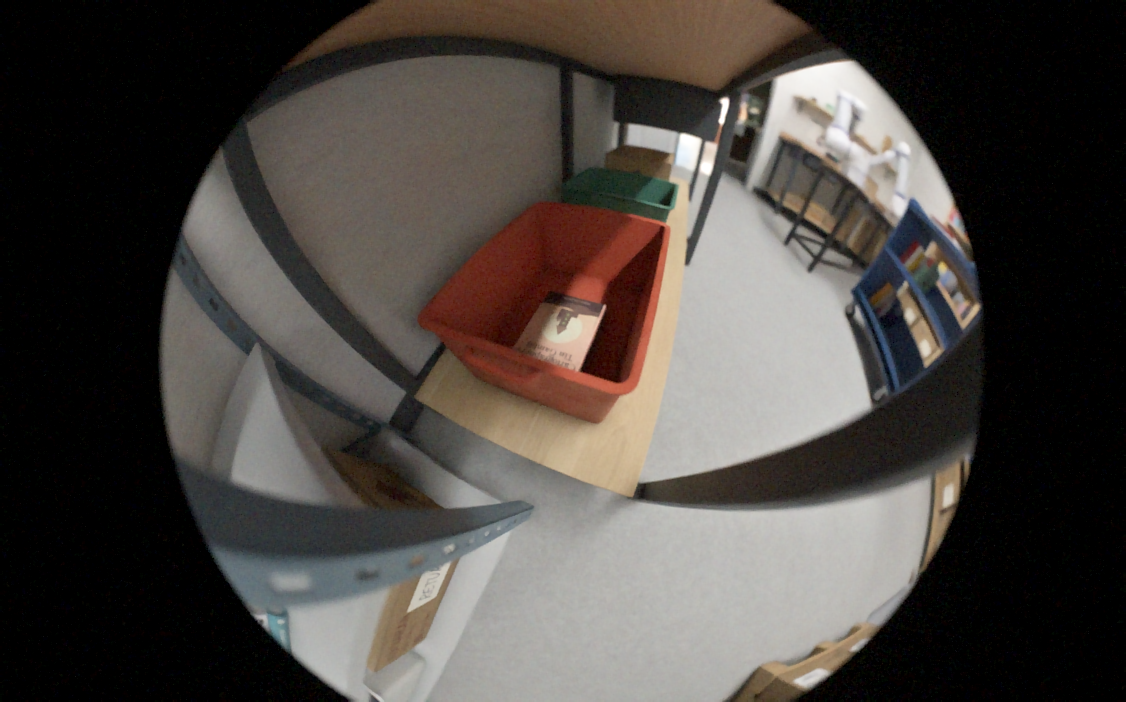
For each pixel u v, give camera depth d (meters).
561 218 0.565
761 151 1.508
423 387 0.510
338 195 0.220
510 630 0.320
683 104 0.670
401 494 0.317
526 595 0.385
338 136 0.147
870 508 0.329
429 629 0.219
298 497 0.072
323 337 0.297
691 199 1.463
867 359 0.723
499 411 0.483
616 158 0.773
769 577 0.339
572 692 0.185
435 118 0.295
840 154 0.454
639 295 0.654
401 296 0.463
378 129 0.207
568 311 0.541
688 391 0.675
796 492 0.086
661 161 0.727
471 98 0.329
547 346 0.491
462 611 0.264
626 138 2.309
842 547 0.297
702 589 0.367
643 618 0.340
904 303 0.794
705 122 0.707
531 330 0.513
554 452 0.440
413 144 0.297
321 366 0.304
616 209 0.617
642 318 0.371
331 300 0.245
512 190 0.681
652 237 0.522
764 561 0.375
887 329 0.631
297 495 0.073
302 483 0.079
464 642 0.276
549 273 0.705
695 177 1.302
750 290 0.934
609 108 1.021
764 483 0.119
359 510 0.088
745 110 2.474
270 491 0.065
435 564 0.121
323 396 0.316
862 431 0.055
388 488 0.303
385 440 0.453
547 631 0.325
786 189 1.364
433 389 0.508
